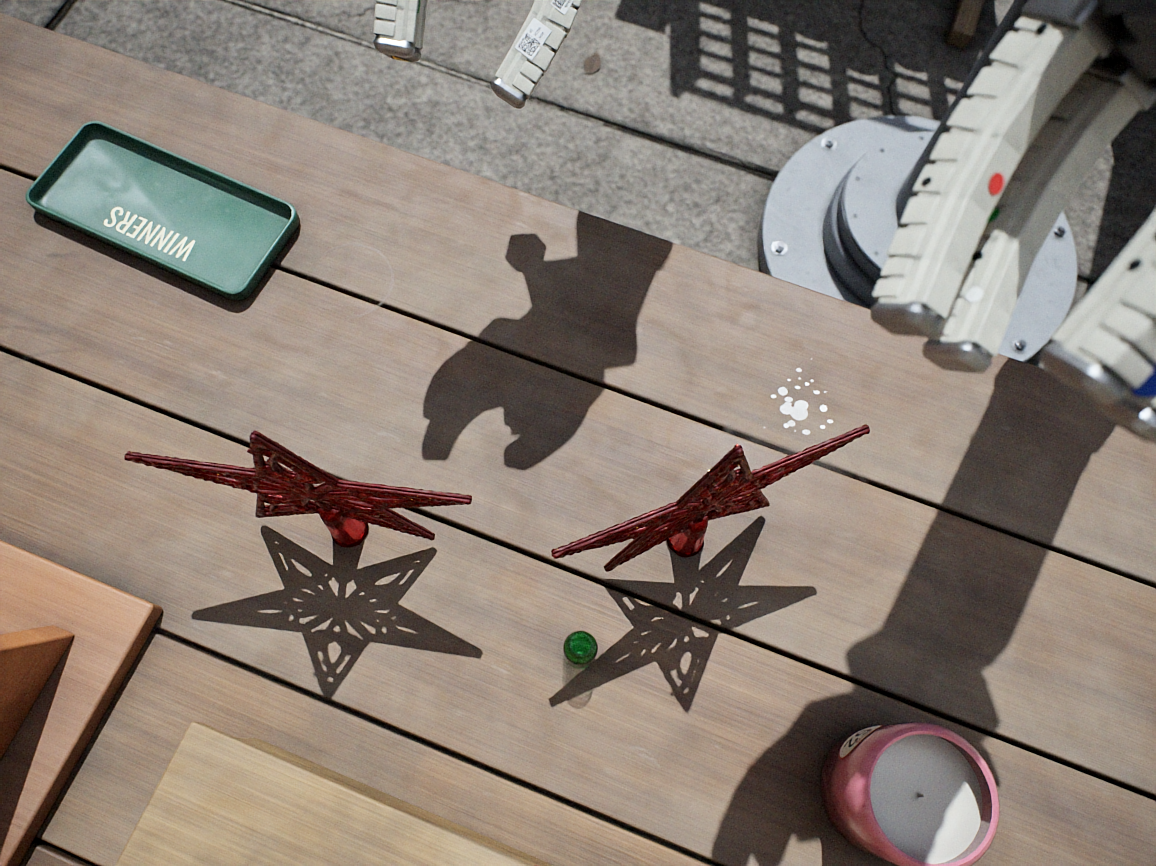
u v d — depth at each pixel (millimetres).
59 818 546
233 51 1685
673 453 637
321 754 561
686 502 482
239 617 590
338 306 673
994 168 272
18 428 634
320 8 1726
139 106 734
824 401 653
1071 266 1500
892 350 669
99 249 686
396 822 458
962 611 601
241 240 687
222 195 701
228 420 639
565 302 678
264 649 583
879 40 1727
